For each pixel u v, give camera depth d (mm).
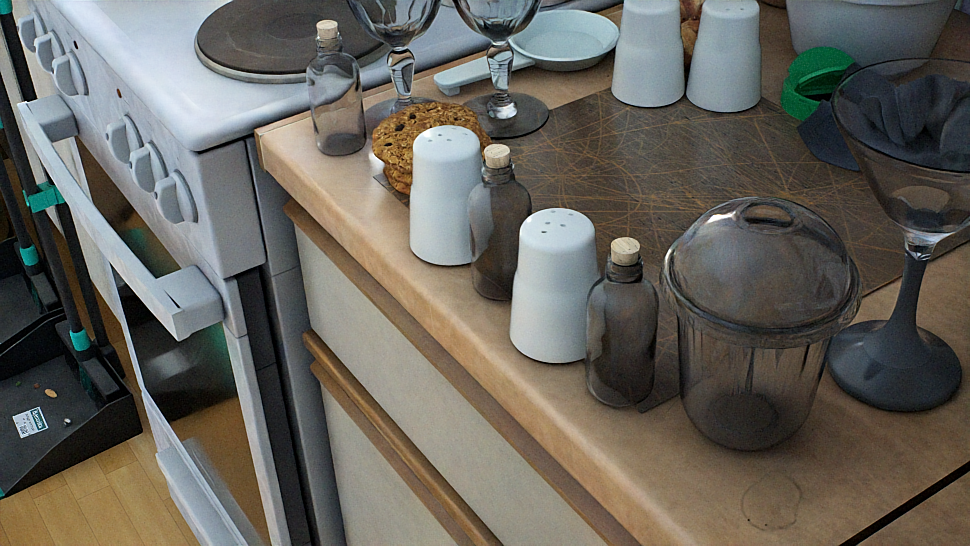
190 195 1009
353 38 1069
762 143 908
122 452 1946
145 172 1057
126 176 1222
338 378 1048
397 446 980
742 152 899
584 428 679
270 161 951
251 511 1316
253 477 1240
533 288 698
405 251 820
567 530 778
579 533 764
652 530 635
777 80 987
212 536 1473
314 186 892
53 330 2105
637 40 930
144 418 2007
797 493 634
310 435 1186
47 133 1331
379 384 989
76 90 1220
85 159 1387
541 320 705
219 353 1161
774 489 637
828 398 689
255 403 1127
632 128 933
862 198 845
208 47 1067
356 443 1106
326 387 1097
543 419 699
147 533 1808
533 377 714
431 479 945
